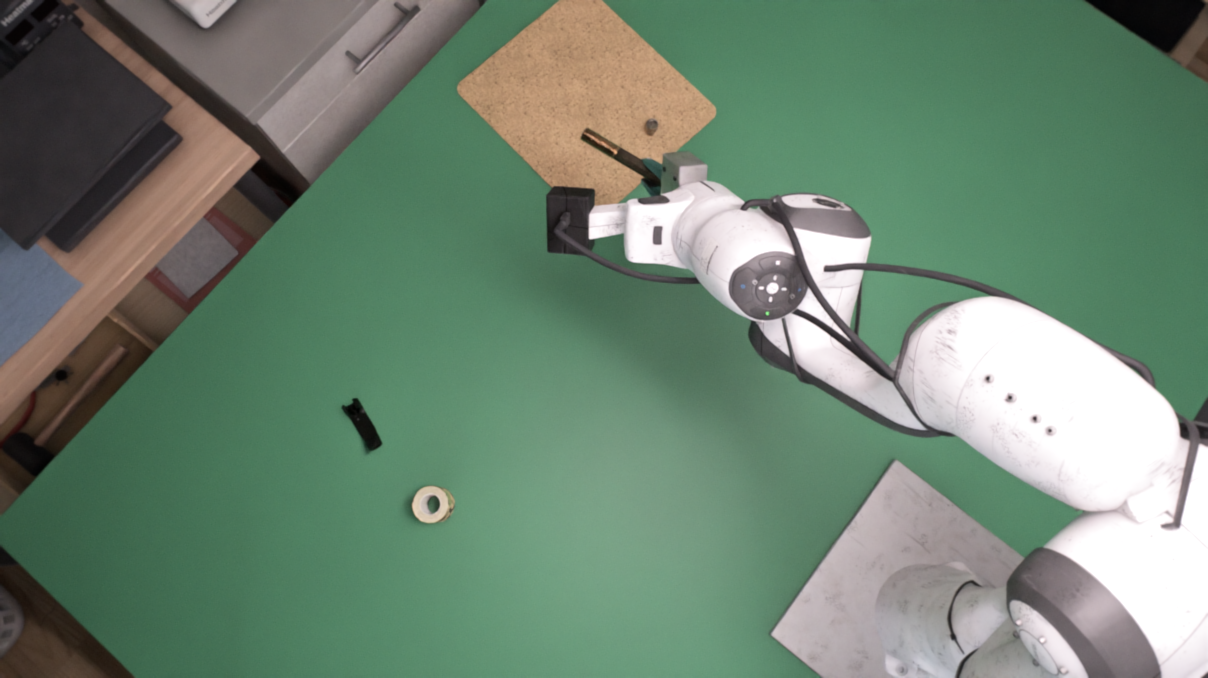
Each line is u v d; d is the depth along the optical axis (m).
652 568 1.152
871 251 1.260
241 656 1.122
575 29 1.341
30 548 1.153
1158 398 0.504
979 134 1.306
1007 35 1.347
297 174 1.600
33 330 1.255
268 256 1.254
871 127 1.307
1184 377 1.217
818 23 1.350
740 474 1.182
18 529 1.159
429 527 1.163
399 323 1.231
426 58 1.649
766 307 0.722
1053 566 0.519
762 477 1.181
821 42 1.342
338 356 1.219
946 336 0.592
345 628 1.131
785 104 1.316
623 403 1.205
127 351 1.721
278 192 1.972
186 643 1.126
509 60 1.327
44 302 1.265
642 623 1.135
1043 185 1.286
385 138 1.300
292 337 1.225
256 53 1.277
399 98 1.316
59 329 1.256
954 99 1.320
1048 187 1.285
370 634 1.130
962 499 1.175
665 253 0.832
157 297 1.766
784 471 1.183
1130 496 0.506
